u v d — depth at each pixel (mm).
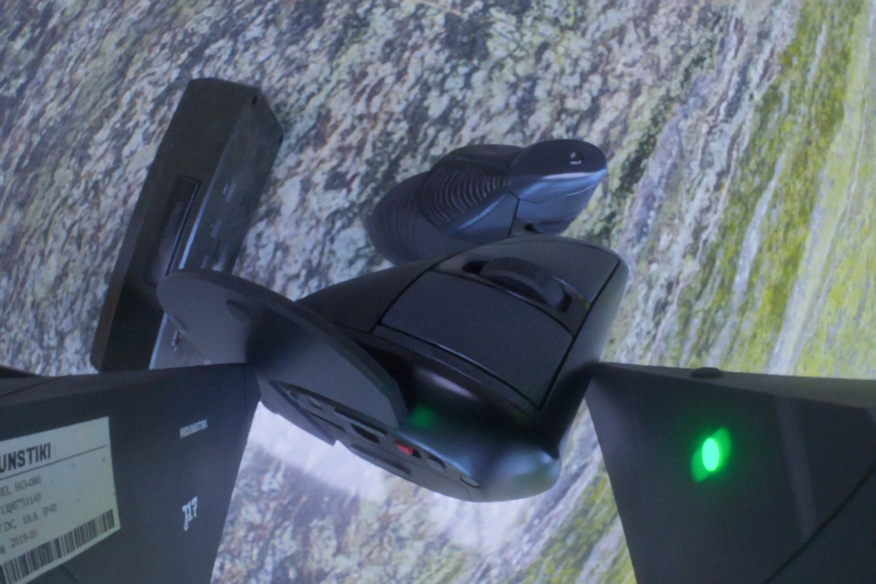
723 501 60
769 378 67
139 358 204
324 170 282
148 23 280
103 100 277
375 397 93
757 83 300
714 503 62
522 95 289
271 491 272
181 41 281
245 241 278
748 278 292
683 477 73
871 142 305
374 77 285
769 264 293
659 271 289
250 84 282
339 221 281
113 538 55
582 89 291
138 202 210
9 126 272
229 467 103
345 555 272
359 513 274
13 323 267
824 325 294
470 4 291
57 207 272
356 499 274
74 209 273
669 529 75
